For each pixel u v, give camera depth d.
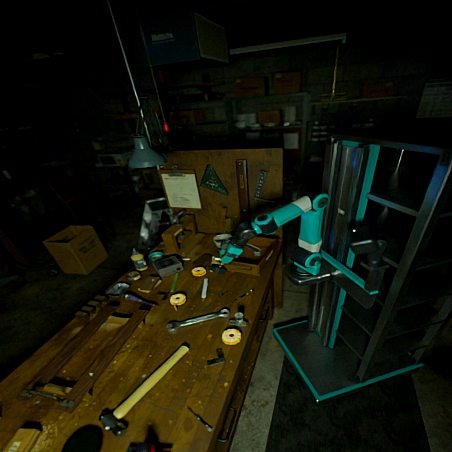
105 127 4.504
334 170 1.090
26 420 0.821
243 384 1.505
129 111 4.187
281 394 1.577
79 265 2.807
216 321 1.123
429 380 1.582
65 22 2.067
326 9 2.642
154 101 4.020
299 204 1.030
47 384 0.884
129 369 0.951
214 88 3.676
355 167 0.956
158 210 2.604
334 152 1.043
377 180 1.111
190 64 1.907
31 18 2.117
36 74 4.279
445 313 1.256
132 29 1.718
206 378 0.897
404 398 1.500
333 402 1.513
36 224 4.337
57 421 0.811
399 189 0.997
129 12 1.941
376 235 0.892
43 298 2.584
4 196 2.840
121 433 0.750
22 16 2.100
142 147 1.103
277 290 2.058
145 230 3.099
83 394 0.836
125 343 1.057
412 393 1.521
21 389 0.915
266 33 3.071
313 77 3.284
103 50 3.605
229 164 1.502
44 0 1.639
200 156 1.521
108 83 4.042
